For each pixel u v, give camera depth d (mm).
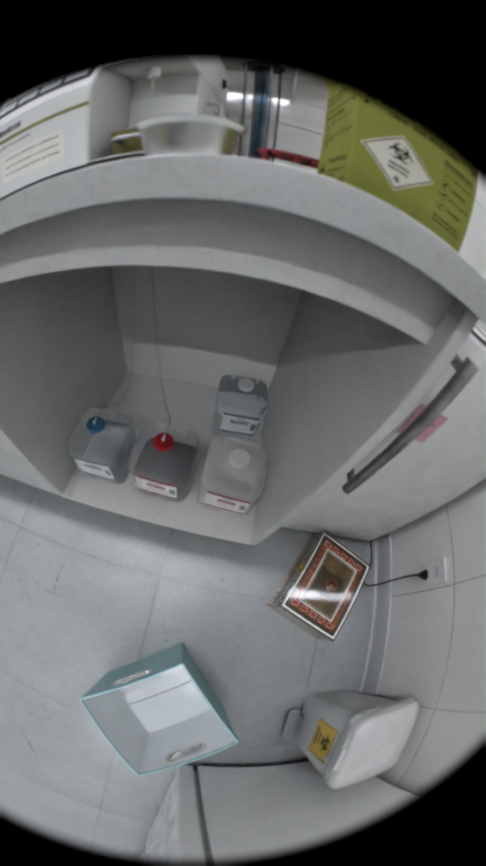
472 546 361
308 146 208
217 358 939
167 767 262
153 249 150
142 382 1067
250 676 598
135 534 841
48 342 525
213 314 775
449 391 185
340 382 339
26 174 114
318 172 101
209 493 673
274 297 666
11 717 389
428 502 485
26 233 128
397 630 534
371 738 208
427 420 231
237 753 421
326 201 65
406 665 406
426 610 451
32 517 836
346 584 661
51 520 839
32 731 378
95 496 781
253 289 661
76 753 364
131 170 66
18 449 521
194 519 763
